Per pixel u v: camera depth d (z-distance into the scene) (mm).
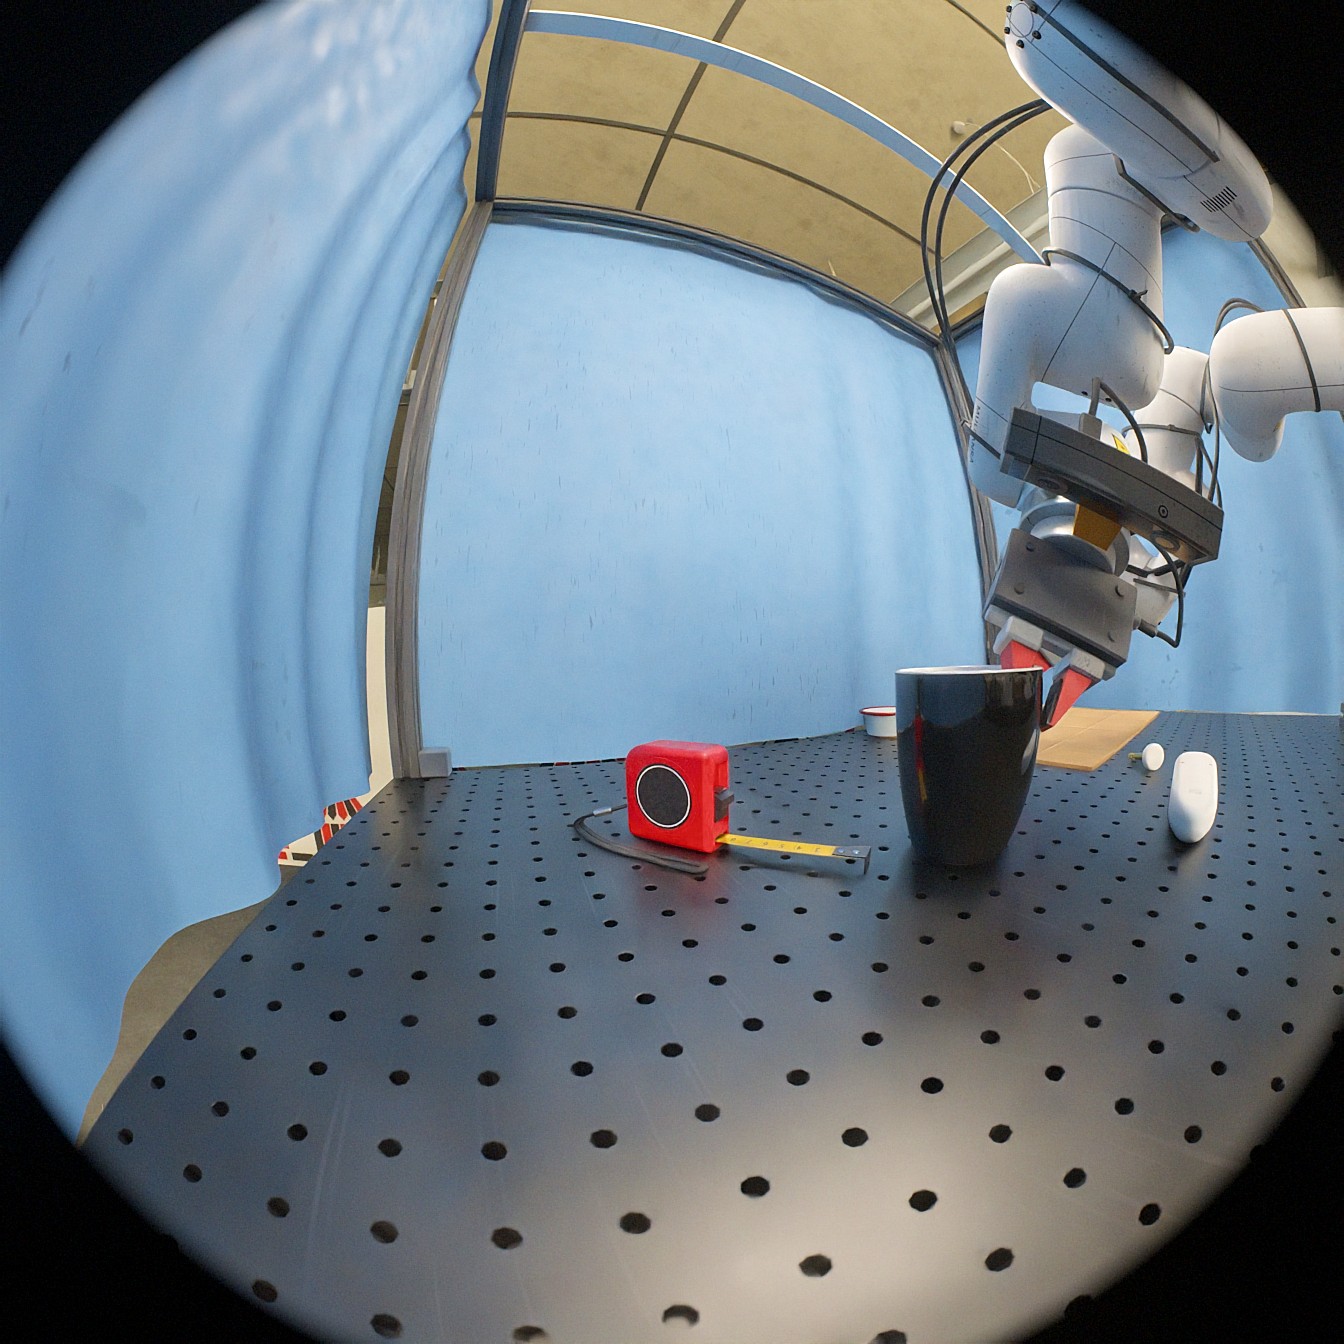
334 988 91
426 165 196
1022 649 177
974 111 443
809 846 214
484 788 362
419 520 403
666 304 536
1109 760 268
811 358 614
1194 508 89
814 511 598
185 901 87
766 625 575
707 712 535
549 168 1043
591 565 494
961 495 748
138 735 82
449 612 439
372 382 296
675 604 524
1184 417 161
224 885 108
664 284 537
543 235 470
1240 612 257
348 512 298
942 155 754
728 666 551
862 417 663
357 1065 63
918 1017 87
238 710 137
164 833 86
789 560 587
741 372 576
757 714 569
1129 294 84
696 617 532
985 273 923
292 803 201
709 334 557
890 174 964
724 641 549
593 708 489
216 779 117
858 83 516
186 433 92
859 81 505
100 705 62
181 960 483
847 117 247
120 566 71
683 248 550
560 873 207
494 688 459
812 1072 76
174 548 98
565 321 488
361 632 376
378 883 172
